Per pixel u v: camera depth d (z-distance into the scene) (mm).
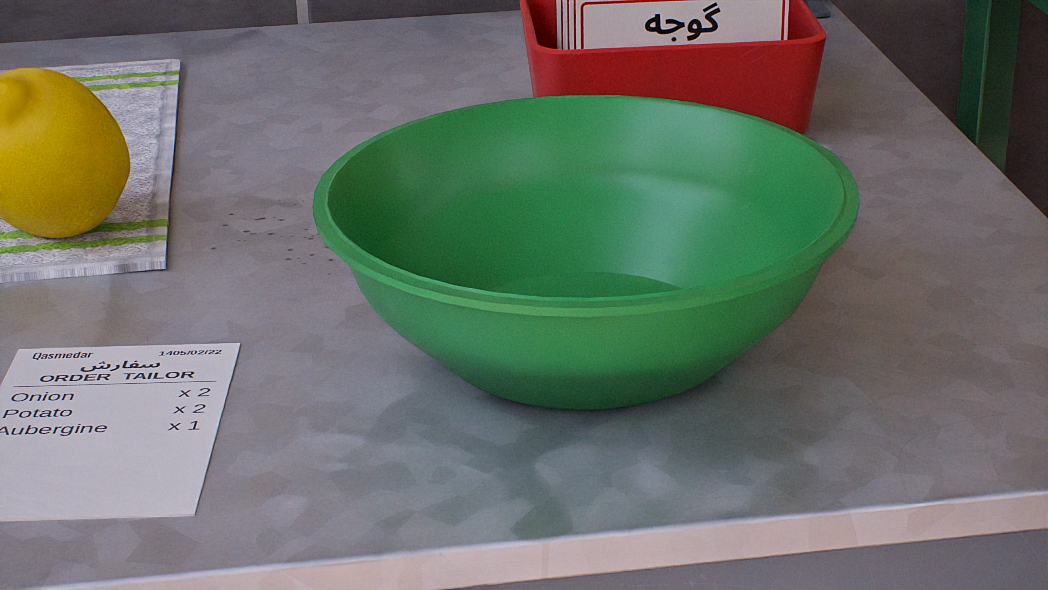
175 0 1079
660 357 600
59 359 688
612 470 609
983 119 1149
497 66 986
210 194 833
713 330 600
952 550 611
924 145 868
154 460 620
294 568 565
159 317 720
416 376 672
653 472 608
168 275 755
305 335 704
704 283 715
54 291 744
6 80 719
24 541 579
